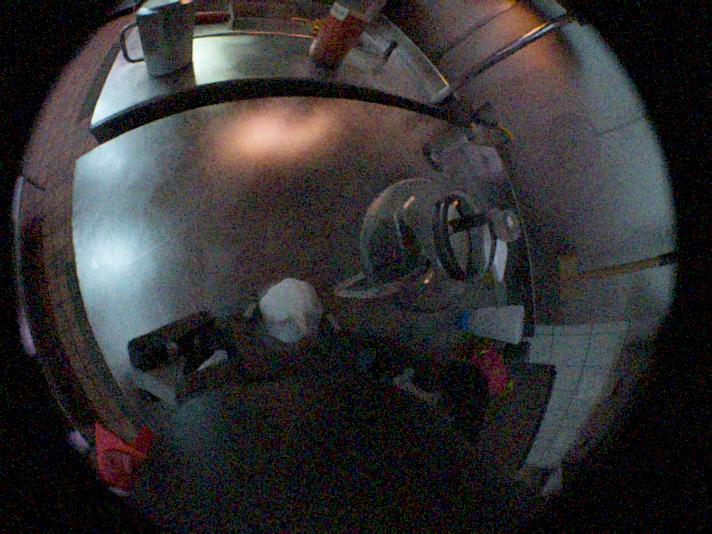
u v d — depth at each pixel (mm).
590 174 196
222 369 52
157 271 115
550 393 210
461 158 404
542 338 412
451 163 364
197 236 138
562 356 333
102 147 80
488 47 255
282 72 188
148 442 138
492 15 168
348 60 258
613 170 129
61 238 315
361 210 222
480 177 414
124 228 101
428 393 68
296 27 234
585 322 262
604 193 173
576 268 251
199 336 80
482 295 349
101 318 75
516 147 358
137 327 96
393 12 374
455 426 206
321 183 203
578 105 147
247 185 165
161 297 114
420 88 371
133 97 90
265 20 189
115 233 95
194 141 141
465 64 344
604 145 129
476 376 182
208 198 146
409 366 81
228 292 145
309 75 208
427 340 246
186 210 134
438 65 410
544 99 222
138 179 109
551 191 316
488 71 305
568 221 292
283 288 138
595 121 125
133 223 106
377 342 108
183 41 85
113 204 94
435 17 295
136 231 107
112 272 90
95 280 77
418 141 313
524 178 374
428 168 309
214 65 142
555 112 215
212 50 139
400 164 272
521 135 330
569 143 220
